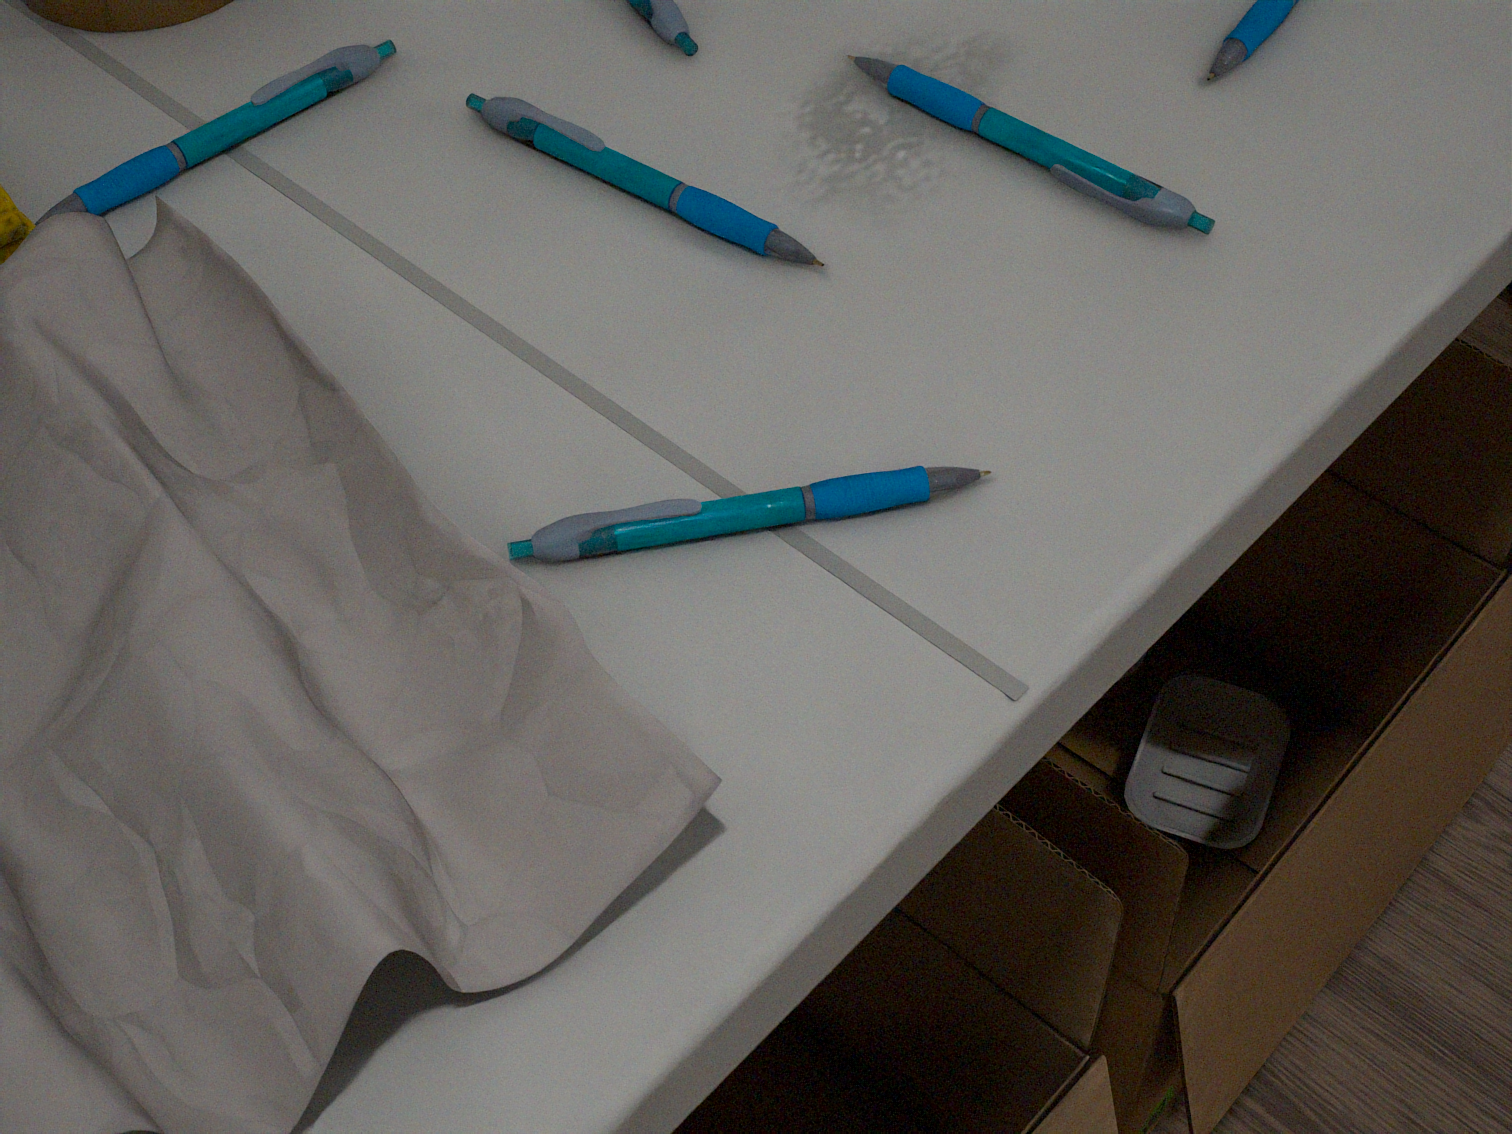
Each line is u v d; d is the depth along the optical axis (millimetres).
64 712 602
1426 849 1356
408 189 754
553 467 680
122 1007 560
